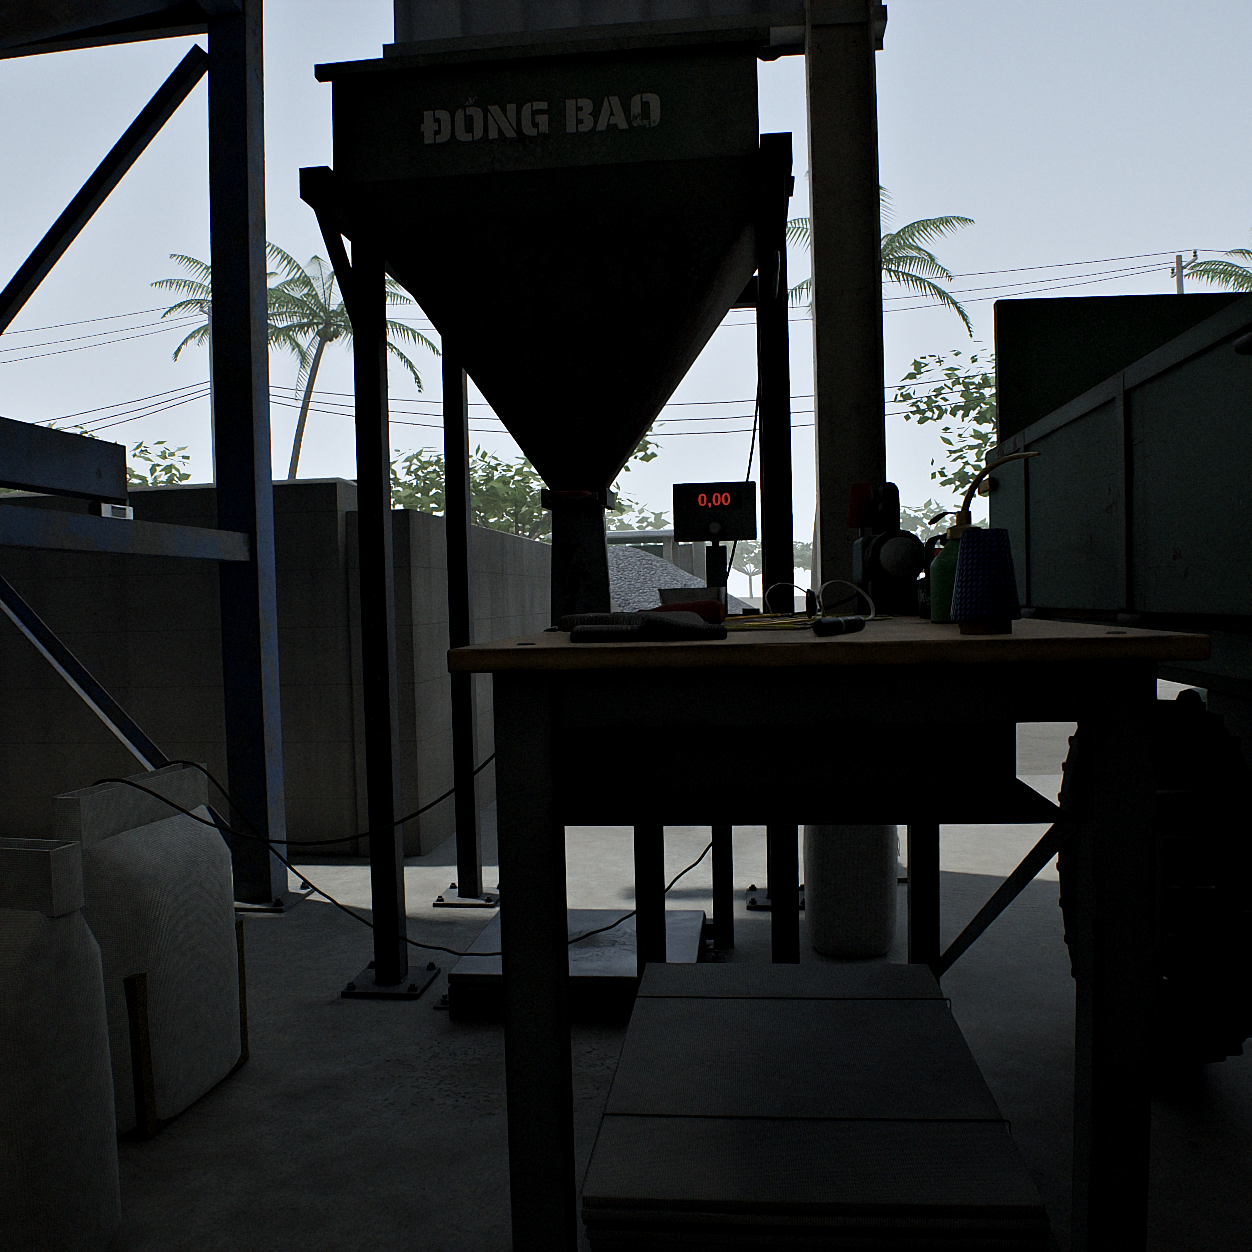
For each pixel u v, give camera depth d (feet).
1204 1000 5.659
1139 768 2.831
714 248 7.082
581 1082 6.464
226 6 9.909
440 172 6.986
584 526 8.067
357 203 7.116
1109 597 5.570
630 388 7.612
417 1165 5.515
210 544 9.486
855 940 8.544
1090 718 2.856
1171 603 4.730
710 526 8.584
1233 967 5.560
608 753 3.234
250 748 10.355
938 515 4.262
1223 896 5.562
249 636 10.304
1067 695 2.859
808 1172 3.811
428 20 11.621
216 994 6.383
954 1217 3.555
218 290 10.182
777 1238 3.621
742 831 13.326
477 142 6.951
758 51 11.281
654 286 7.239
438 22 11.610
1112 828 2.846
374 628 7.999
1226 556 4.154
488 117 6.934
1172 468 4.678
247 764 10.366
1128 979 2.859
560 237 7.126
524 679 2.997
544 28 11.491
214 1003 6.359
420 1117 6.047
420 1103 6.221
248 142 10.114
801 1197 3.649
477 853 10.470
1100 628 3.274
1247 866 5.561
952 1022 5.123
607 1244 3.685
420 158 6.996
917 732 3.134
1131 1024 2.863
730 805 3.355
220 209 10.145
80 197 10.234
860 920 8.532
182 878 6.105
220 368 10.215
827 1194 3.662
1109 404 5.487
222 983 6.453
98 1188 4.629
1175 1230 4.707
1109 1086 2.877
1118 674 2.826
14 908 4.457
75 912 4.547
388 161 7.019
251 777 10.368
